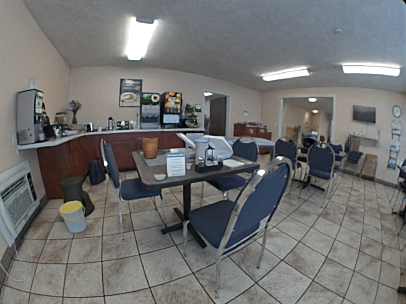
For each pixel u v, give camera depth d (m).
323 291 0.479
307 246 0.972
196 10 1.252
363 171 2.345
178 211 1.592
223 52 2.428
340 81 2.368
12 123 0.691
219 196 2.081
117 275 0.731
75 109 2.300
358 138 2.456
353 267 0.525
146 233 1.250
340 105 2.818
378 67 0.955
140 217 1.493
